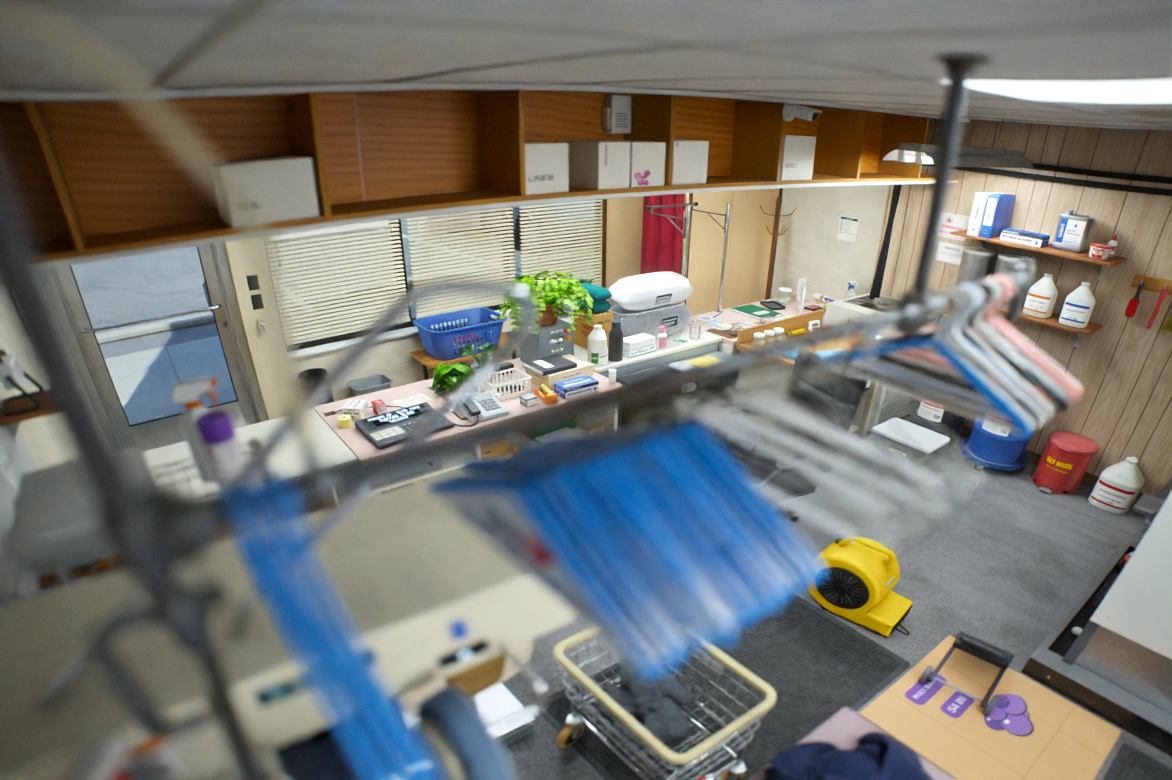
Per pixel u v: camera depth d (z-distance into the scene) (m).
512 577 0.930
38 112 1.324
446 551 0.982
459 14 0.618
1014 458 3.888
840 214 4.697
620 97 2.485
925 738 2.185
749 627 2.790
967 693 2.321
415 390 3.273
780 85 1.760
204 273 3.915
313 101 1.659
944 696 2.366
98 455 0.398
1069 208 3.445
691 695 1.966
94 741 0.630
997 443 3.864
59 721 0.650
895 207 4.134
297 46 0.813
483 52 1.020
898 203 4.304
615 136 2.615
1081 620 2.688
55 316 0.355
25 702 0.671
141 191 1.717
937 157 0.890
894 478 3.970
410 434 0.824
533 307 0.843
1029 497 3.729
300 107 1.743
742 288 5.234
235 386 4.349
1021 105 1.791
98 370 3.746
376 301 4.558
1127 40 0.598
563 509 0.653
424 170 2.217
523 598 0.956
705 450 0.764
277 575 0.526
